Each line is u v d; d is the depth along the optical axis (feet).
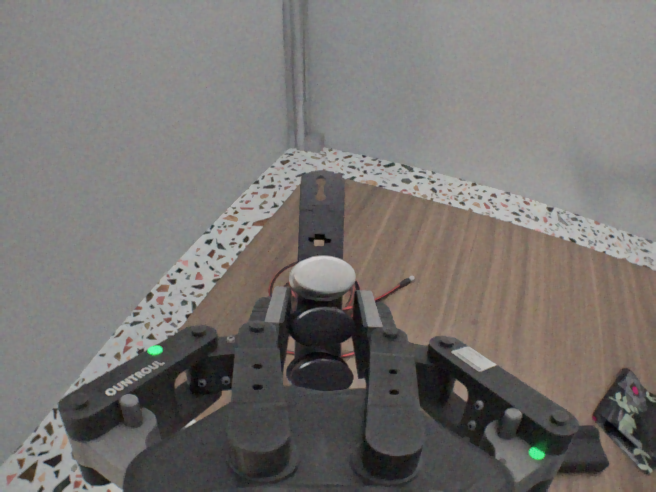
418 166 3.012
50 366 1.450
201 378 0.385
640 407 1.430
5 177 1.080
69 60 1.171
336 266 0.510
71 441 0.243
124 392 0.280
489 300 2.020
